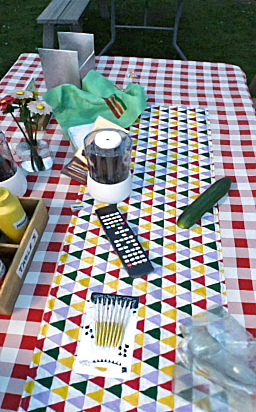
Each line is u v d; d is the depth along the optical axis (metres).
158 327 0.516
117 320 0.516
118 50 2.729
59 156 0.783
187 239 0.627
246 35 3.044
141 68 1.074
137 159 0.778
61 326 0.515
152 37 2.930
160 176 0.739
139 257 0.579
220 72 1.067
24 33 2.994
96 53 2.687
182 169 0.756
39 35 2.936
